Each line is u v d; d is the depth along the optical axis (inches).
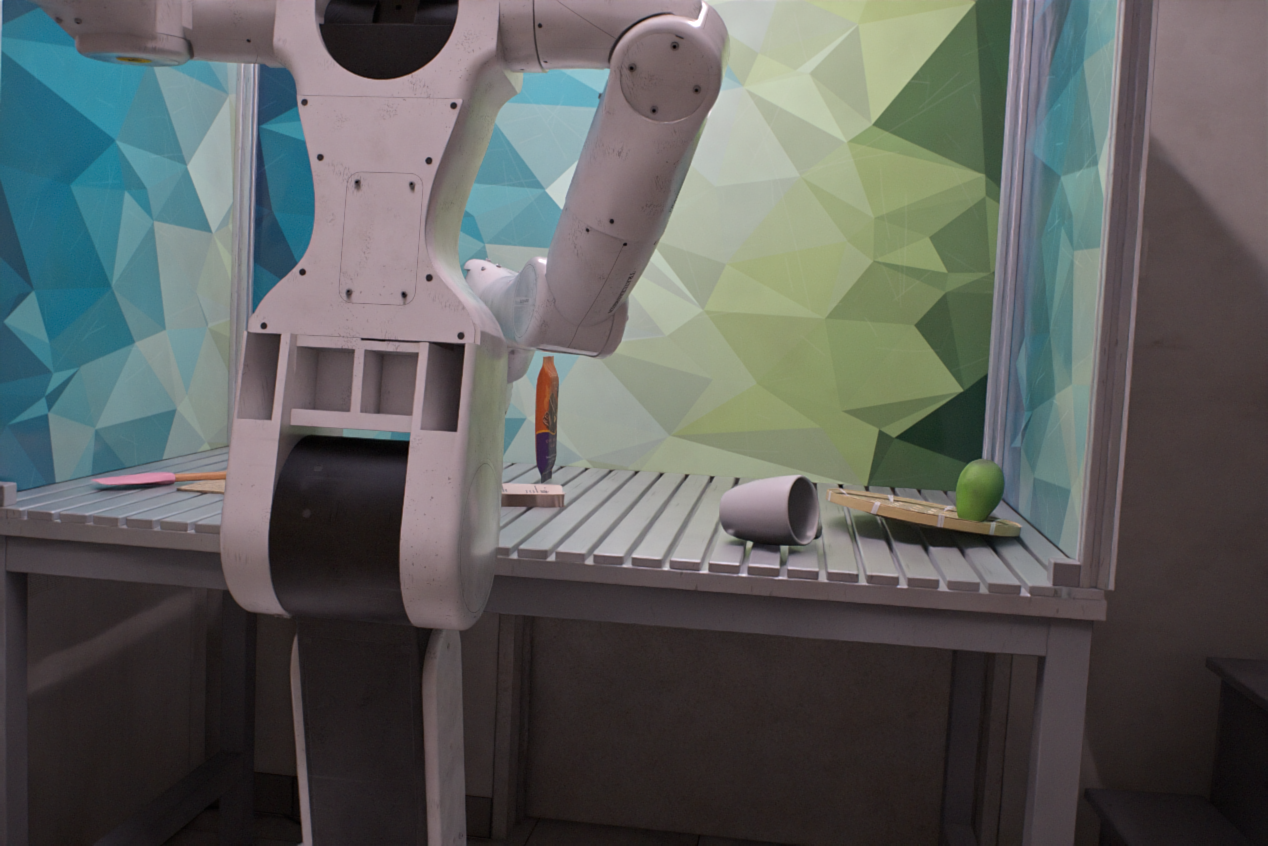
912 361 81.72
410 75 39.97
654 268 83.56
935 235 80.94
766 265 82.55
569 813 99.49
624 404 84.50
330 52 40.69
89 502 61.58
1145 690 88.22
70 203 66.79
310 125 40.33
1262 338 85.41
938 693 94.60
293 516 38.66
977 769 93.40
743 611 54.73
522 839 96.32
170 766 91.15
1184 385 86.38
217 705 98.59
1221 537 86.74
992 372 79.94
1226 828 79.59
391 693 41.31
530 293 45.82
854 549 61.59
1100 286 52.06
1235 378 85.86
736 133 82.19
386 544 38.21
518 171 84.33
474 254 85.15
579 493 73.15
